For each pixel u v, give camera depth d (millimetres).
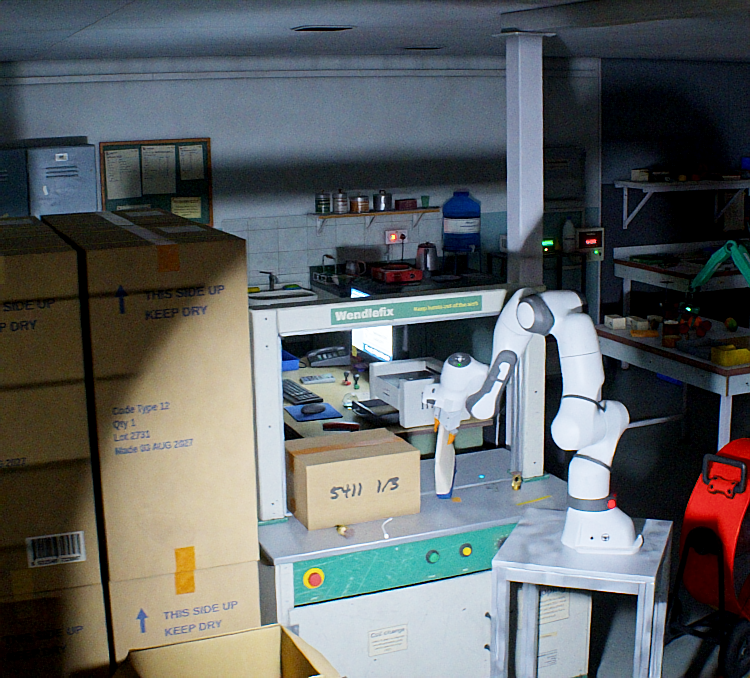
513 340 3142
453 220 7368
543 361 3591
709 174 8235
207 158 6981
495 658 2962
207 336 2538
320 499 3247
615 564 2857
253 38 5271
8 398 2388
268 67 7056
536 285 3552
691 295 5779
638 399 7459
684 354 5391
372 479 3300
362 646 3191
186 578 2607
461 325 7220
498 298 3494
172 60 6819
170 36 4917
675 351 5461
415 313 3392
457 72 7537
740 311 8801
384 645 3218
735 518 3725
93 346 2441
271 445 3279
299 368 5287
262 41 5536
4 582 2439
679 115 8300
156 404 2515
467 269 7654
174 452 2547
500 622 2939
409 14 4046
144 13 3689
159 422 2523
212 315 2536
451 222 7378
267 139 7124
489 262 7806
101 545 2605
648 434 6660
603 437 2940
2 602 2442
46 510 2455
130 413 2495
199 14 3819
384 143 7429
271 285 7195
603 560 2886
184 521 2580
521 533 3098
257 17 4034
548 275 8056
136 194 6845
